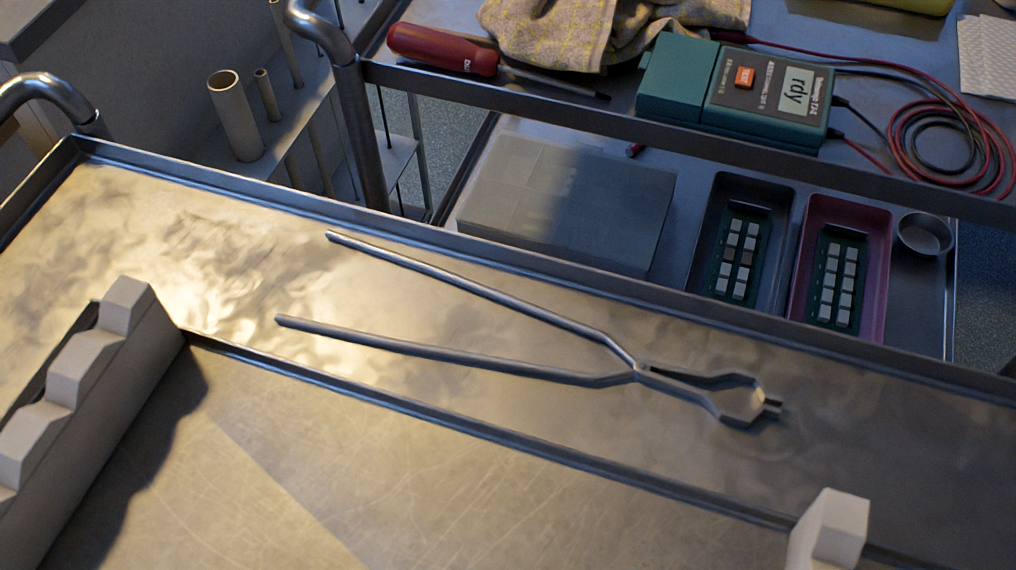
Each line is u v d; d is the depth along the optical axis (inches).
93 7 31.41
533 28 26.22
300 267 24.03
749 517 19.19
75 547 19.08
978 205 23.14
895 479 19.79
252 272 23.96
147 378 21.12
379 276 23.78
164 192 25.94
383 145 56.00
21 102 25.58
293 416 21.04
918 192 23.54
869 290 38.68
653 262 40.05
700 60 25.89
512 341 22.38
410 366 21.98
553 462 20.15
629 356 21.69
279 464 20.26
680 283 39.27
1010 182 24.31
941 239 40.17
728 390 21.35
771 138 24.71
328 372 21.24
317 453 20.42
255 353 21.63
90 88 32.43
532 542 18.99
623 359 21.97
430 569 18.67
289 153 42.52
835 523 16.26
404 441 20.57
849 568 16.24
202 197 25.77
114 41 33.00
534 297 23.22
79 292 23.67
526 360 22.02
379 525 19.30
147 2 34.21
